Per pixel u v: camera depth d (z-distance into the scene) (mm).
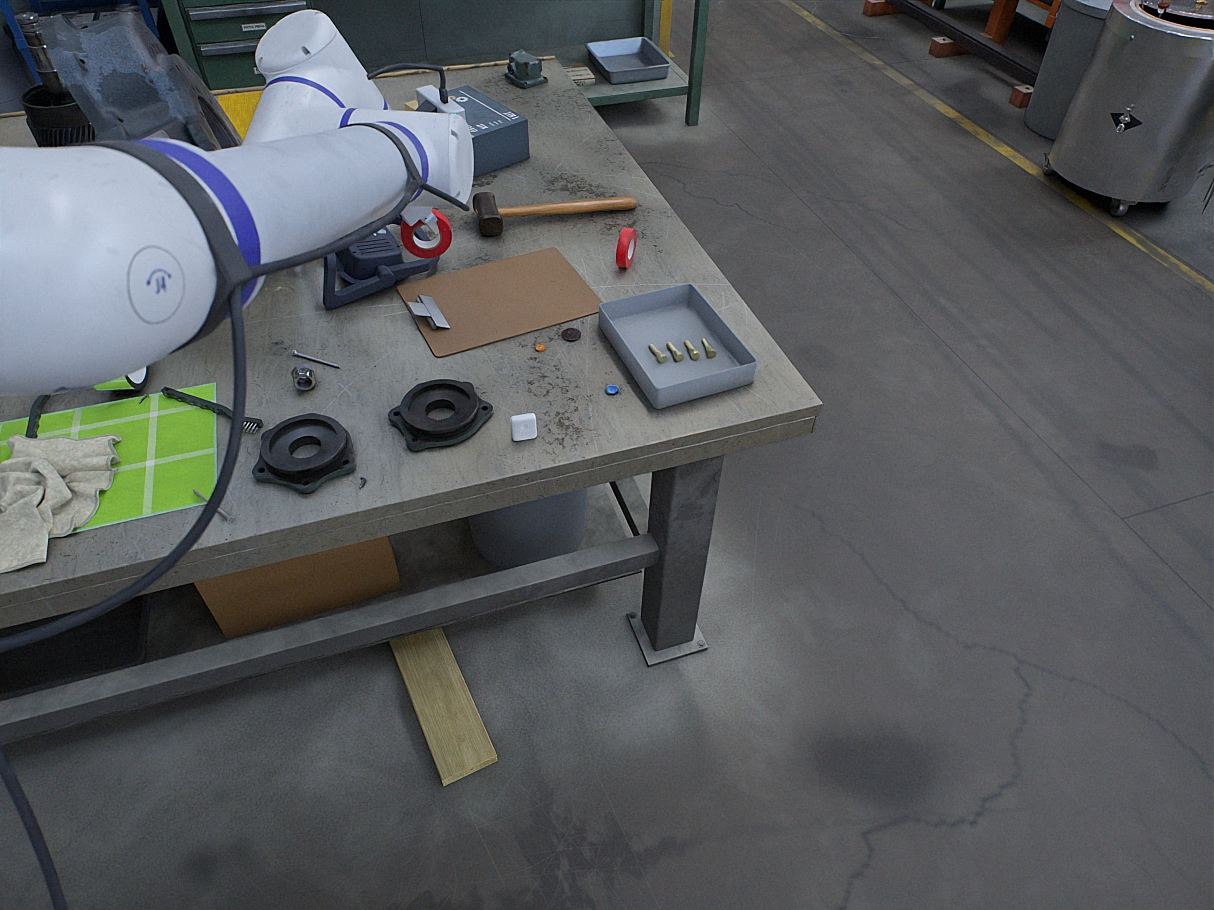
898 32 4872
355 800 1652
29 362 371
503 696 1818
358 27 3795
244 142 878
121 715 1769
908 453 2381
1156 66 2956
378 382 1309
